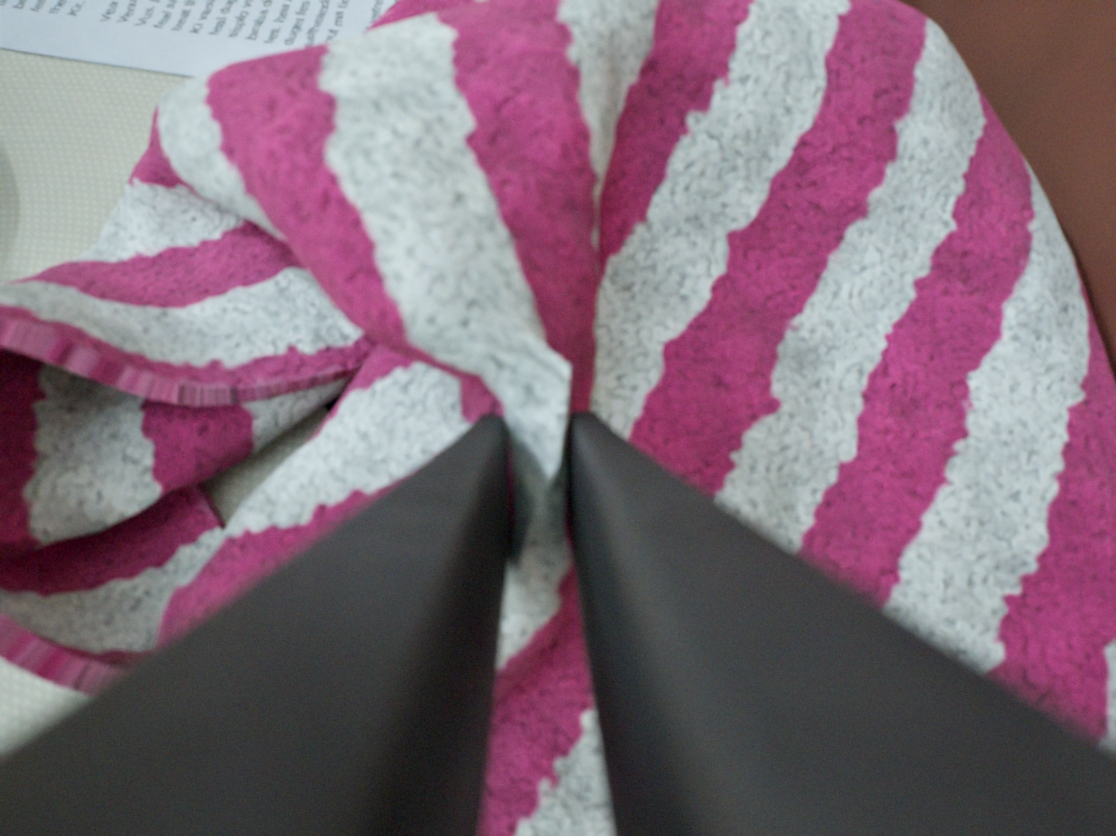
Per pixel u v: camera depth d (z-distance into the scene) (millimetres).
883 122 123
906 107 124
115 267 129
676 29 112
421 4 154
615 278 124
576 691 111
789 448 120
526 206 92
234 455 122
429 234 85
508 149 93
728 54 115
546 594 93
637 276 124
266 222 101
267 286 127
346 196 85
